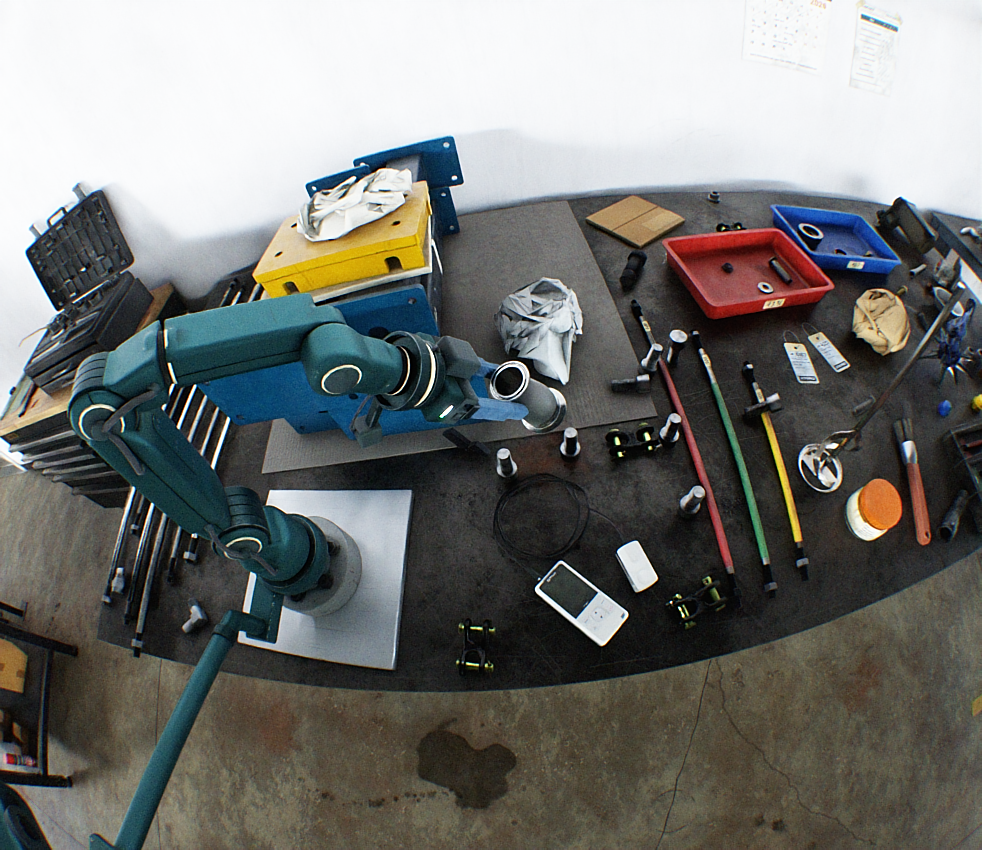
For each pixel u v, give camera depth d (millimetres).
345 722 1227
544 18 691
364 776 1108
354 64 771
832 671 974
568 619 509
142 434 272
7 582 1812
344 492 675
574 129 950
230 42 650
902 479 493
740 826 776
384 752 1154
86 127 696
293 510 674
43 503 2154
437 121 928
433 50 761
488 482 659
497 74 822
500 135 969
